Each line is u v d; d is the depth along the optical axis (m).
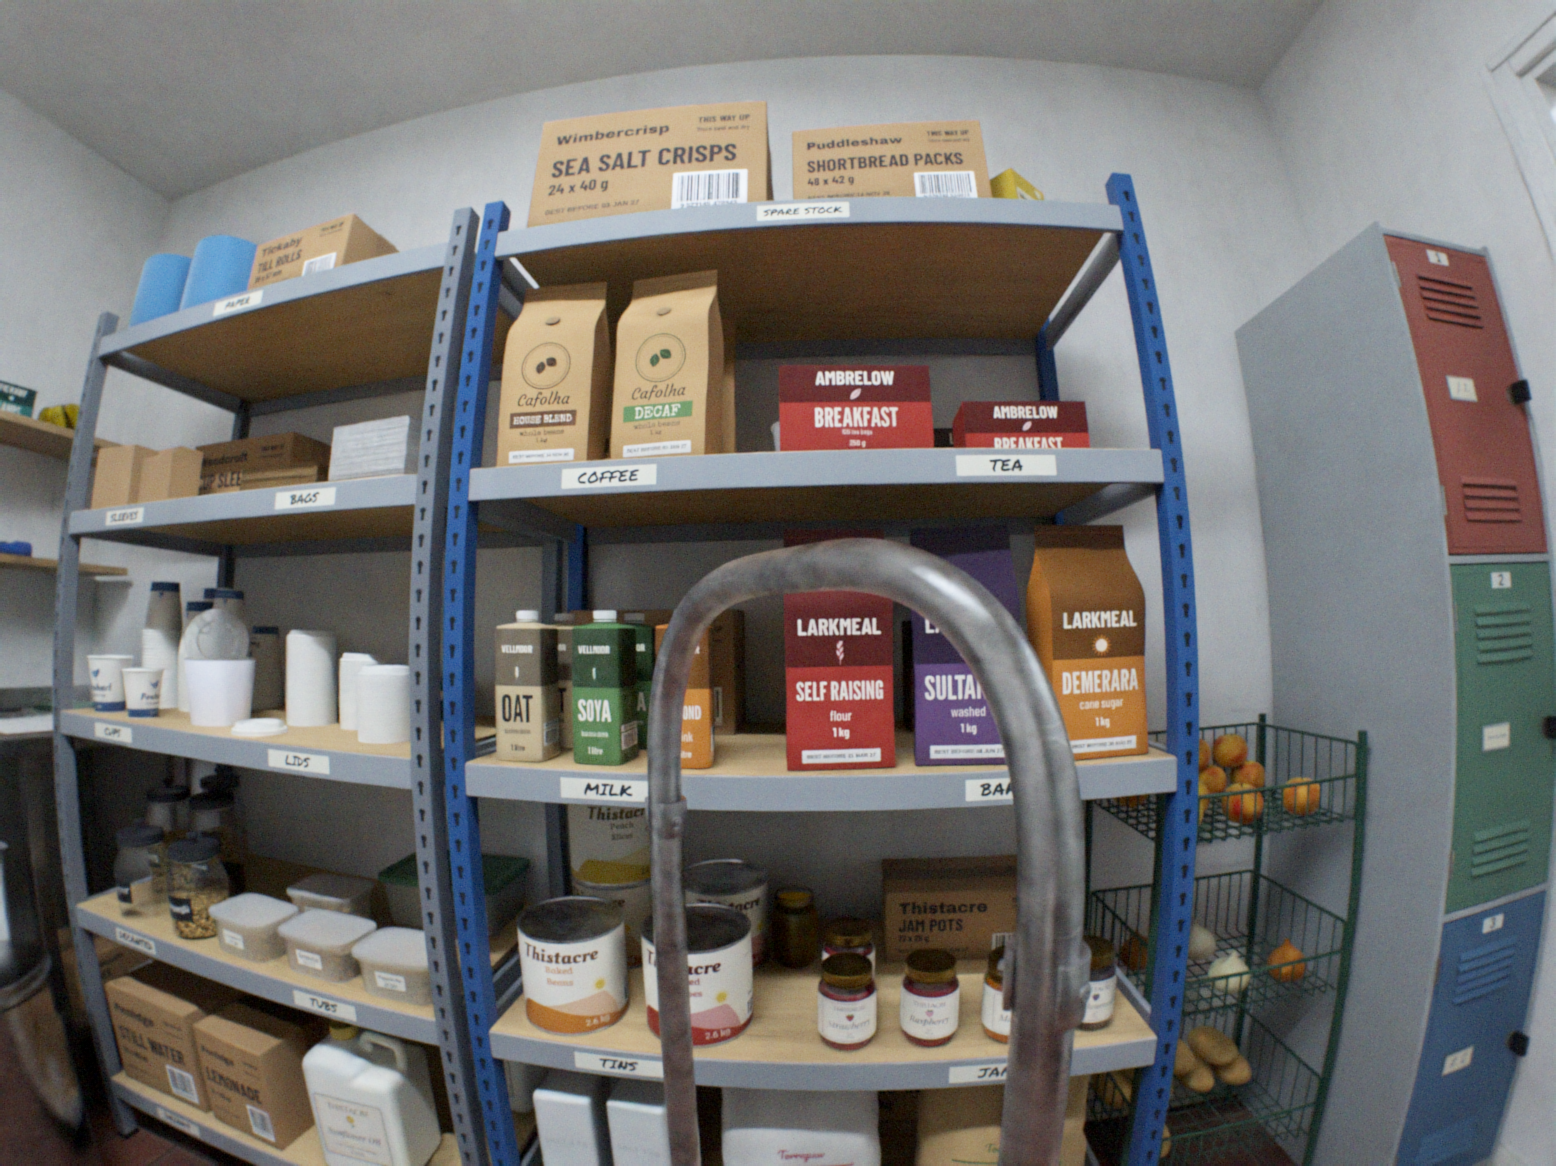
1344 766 0.898
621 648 0.796
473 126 1.405
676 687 0.538
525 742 0.780
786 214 0.805
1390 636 0.808
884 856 1.168
